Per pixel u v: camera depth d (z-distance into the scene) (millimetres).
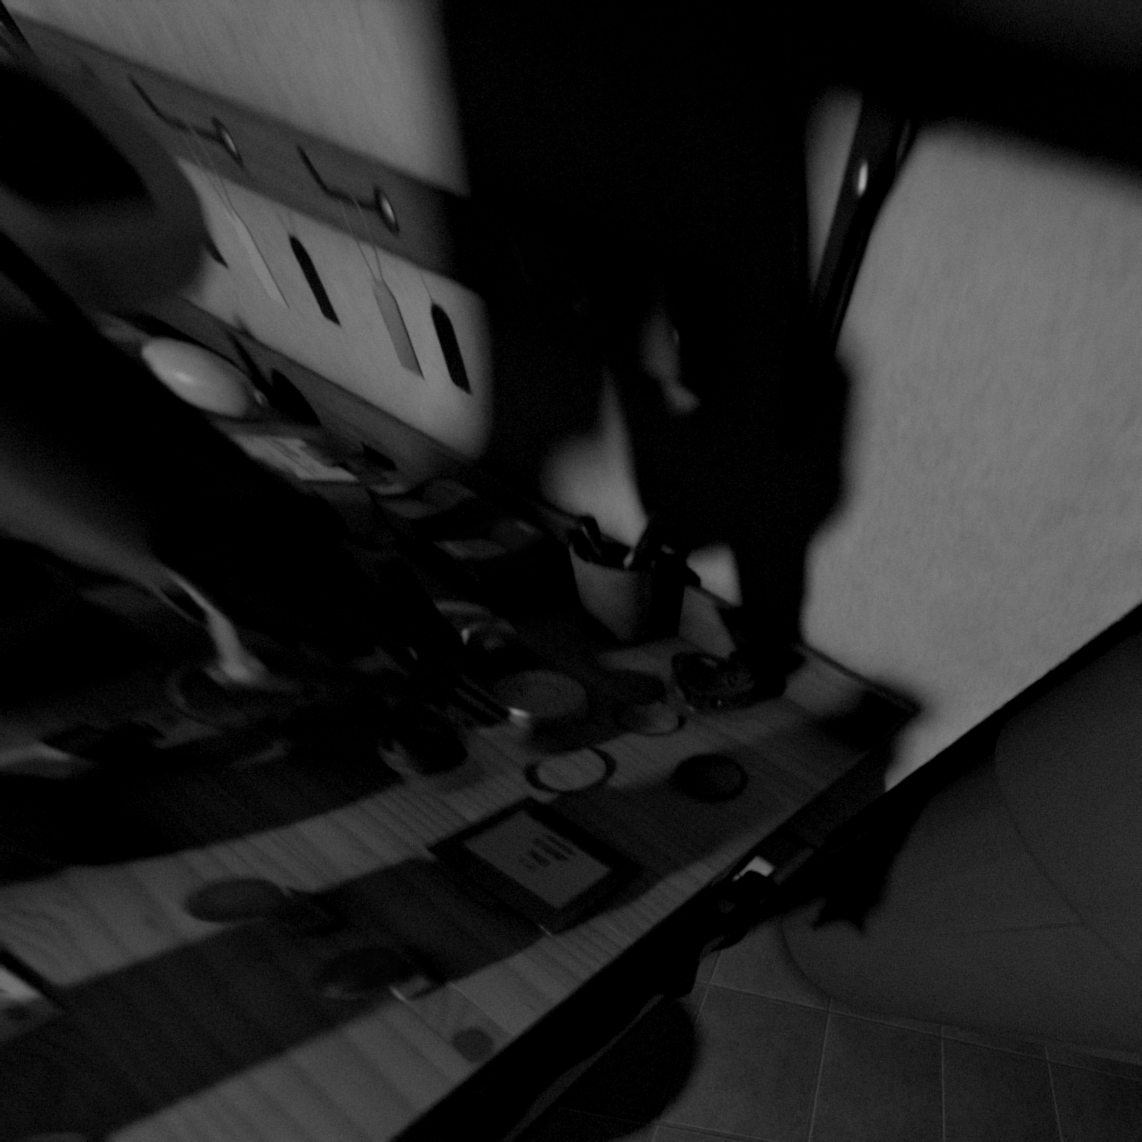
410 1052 186
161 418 112
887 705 367
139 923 190
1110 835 274
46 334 97
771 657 403
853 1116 817
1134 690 282
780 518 319
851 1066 873
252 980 187
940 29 150
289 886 214
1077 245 169
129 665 269
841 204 192
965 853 421
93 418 103
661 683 398
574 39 204
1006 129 160
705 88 193
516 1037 202
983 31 144
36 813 174
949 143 169
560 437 378
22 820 171
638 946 915
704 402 290
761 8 170
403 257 319
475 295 326
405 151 281
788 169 164
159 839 212
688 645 451
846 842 1266
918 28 151
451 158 269
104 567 123
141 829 213
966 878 418
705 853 290
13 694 239
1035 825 328
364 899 219
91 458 105
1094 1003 365
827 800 562
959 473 241
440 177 281
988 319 195
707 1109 765
